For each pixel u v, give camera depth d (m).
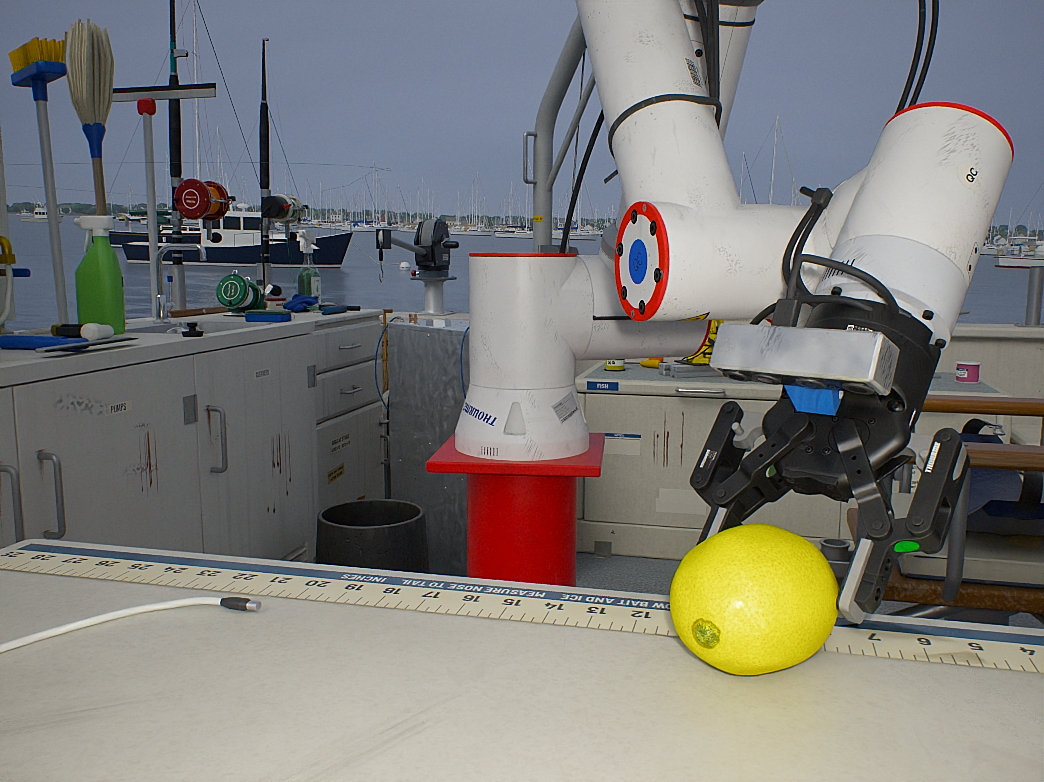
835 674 0.464
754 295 0.614
